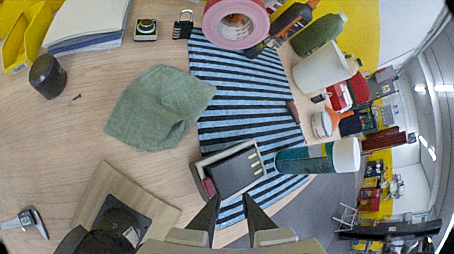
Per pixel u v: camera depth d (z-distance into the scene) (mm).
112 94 197
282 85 412
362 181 3661
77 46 157
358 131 2102
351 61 409
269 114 349
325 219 1820
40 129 109
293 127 387
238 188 193
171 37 278
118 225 105
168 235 51
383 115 3813
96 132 172
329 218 1899
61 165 124
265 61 404
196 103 256
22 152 72
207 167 193
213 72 301
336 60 307
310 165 231
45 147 111
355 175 3104
